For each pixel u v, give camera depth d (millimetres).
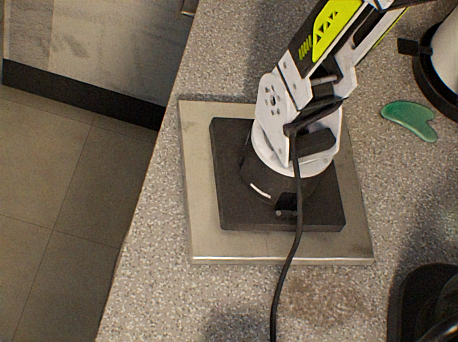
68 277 1877
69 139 2067
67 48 1957
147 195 965
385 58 1170
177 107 1029
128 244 927
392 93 1138
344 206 1003
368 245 982
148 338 876
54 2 1846
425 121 1117
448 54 1106
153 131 2138
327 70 879
